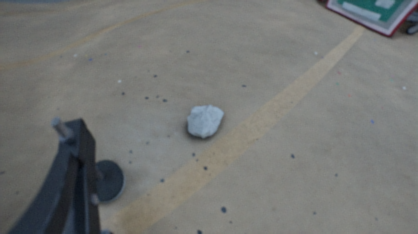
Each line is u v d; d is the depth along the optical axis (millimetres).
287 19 985
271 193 352
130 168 365
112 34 764
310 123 477
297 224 308
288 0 1334
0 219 268
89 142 266
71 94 495
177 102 496
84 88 515
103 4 1150
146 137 419
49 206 141
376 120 504
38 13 1031
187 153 401
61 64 606
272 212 326
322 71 649
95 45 699
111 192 311
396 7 1049
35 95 482
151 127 438
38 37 775
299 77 607
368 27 1192
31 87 507
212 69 599
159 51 658
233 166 388
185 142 419
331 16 1225
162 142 414
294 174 381
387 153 419
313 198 344
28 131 390
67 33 811
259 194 350
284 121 476
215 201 337
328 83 604
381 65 780
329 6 1349
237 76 583
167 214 313
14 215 271
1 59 610
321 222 308
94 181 243
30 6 1122
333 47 814
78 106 464
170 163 383
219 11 969
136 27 806
